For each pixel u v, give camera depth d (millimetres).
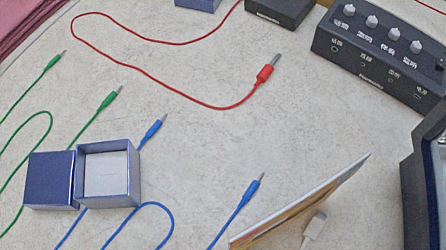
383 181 350
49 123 403
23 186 361
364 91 409
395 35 371
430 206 227
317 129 385
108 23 486
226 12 483
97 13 498
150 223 339
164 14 487
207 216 342
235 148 377
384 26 393
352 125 386
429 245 214
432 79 350
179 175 364
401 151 366
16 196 354
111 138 389
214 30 462
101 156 350
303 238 326
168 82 424
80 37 476
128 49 456
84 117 405
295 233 329
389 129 381
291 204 209
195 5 479
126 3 507
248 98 408
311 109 398
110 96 408
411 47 369
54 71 445
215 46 450
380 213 332
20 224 337
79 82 432
